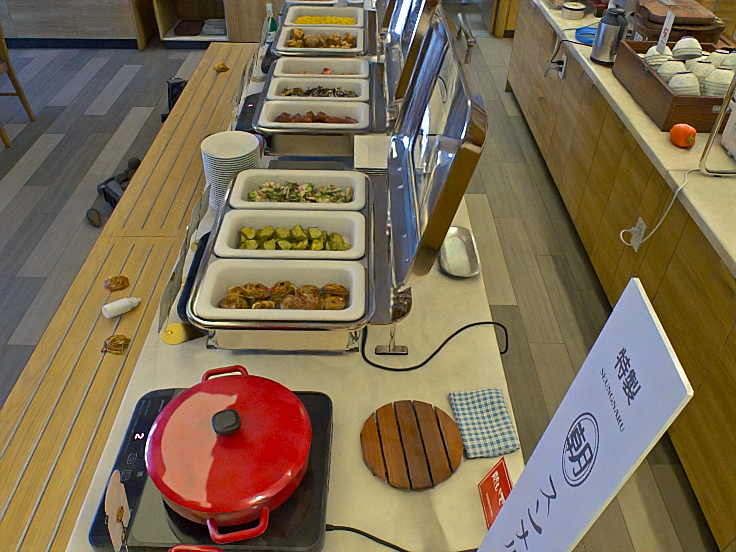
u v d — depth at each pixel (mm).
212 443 941
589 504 550
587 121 2839
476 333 1347
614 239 2519
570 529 580
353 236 1357
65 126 3925
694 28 2622
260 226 1411
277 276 1267
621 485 507
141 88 4411
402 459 1077
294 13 2605
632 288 526
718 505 1749
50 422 1163
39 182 3391
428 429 1128
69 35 4900
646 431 475
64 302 1424
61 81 4489
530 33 3825
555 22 3252
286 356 1282
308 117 1812
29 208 3190
